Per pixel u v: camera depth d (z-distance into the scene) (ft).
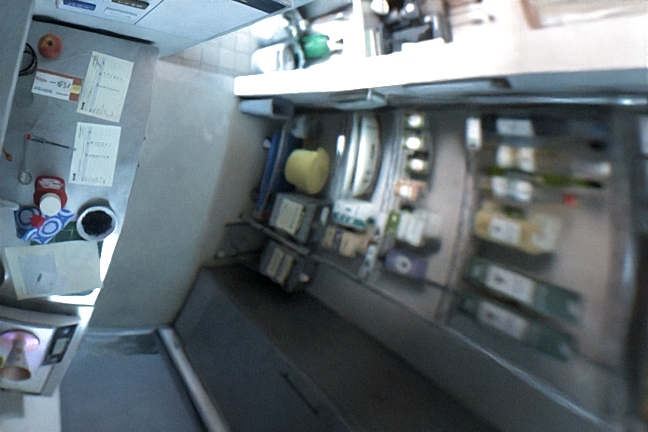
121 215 2.199
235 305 2.719
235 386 1.453
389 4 2.326
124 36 2.634
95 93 2.397
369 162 2.149
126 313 4.227
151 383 2.372
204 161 4.926
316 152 3.390
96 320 4.192
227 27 1.618
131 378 2.575
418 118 1.357
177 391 2.049
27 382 1.680
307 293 2.355
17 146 2.305
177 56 5.312
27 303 1.994
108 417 1.663
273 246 3.450
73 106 2.376
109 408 1.858
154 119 5.080
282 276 2.805
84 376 2.692
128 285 4.396
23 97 2.383
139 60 2.459
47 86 2.205
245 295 2.936
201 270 4.196
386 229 1.297
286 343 1.436
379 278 1.298
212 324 2.875
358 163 2.291
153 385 2.310
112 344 3.694
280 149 4.306
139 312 4.225
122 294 4.347
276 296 2.616
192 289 4.109
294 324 1.736
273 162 4.434
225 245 4.440
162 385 2.273
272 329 1.819
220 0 1.286
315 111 4.196
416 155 1.440
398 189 1.360
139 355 3.259
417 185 1.122
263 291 2.902
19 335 1.610
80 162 2.287
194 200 4.772
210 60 5.310
